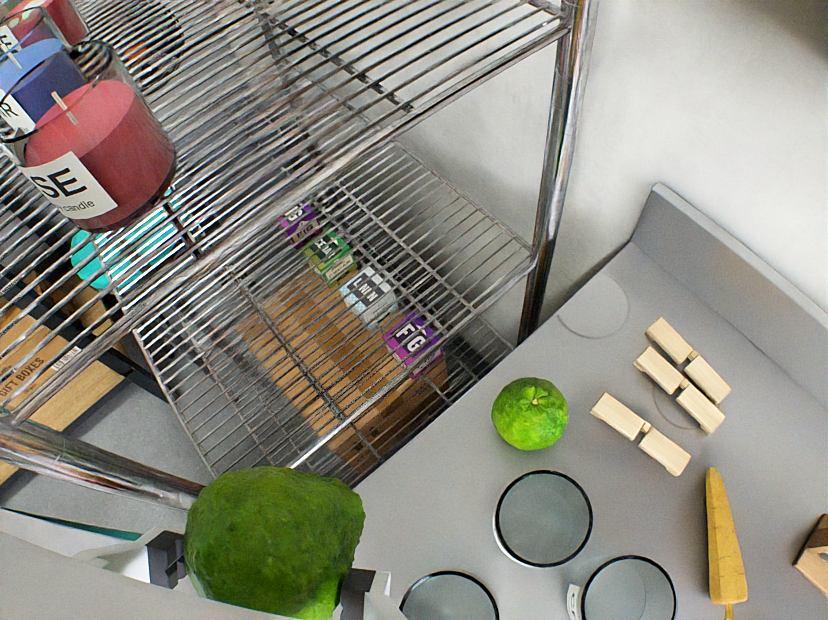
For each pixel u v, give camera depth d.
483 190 0.762
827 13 0.235
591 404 0.449
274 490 0.160
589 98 0.463
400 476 0.435
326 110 0.260
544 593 0.375
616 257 0.521
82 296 1.362
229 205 1.379
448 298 1.259
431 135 0.778
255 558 0.139
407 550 0.403
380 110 0.863
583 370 0.466
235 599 0.139
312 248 0.836
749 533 0.374
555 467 0.425
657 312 0.486
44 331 1.116
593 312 0.493
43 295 0.221
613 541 0.389
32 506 1.317
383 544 0.407
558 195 0.426
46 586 0.107
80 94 0.221
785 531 0.369
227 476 0.165
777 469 0.396
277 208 0.230
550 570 0.384
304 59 0.289
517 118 0.578
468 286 1.089
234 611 0.117
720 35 0.309
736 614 0.343
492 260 0.903
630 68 0.398
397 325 0.752
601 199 0.551
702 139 0.385
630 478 0.413
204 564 0.141
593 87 0.449
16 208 1.145
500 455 0.436
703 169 0.405
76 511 1.305
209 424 1.415
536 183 0.637
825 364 0.387
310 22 0.840
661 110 0.402
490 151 0.674
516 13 0.460
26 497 1.333
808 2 0.241
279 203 0.231
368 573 0.161
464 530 0.407
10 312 1.141
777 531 0.370
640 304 0.492
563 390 0.459
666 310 0.486
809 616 0.329
